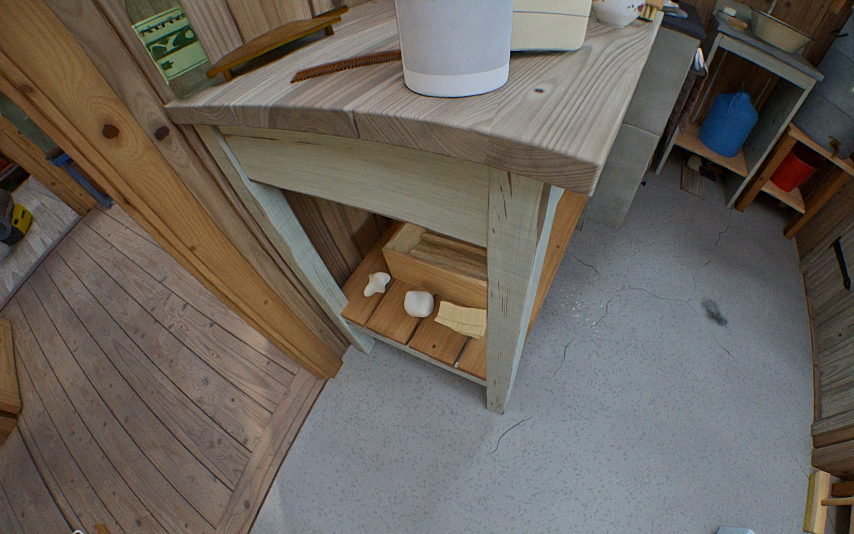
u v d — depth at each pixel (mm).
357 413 873
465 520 774
